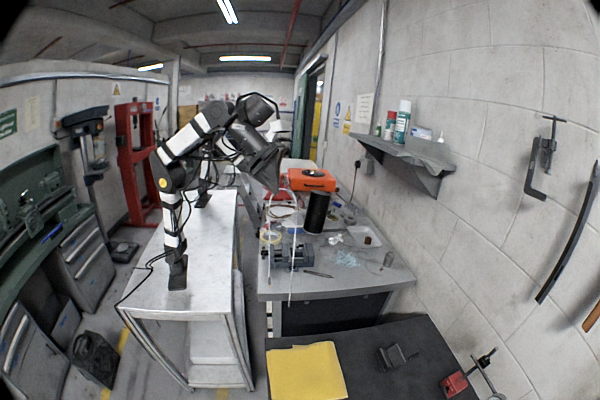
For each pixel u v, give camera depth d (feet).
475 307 1.676
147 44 6.598
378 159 3.820
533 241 1.117
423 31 2.178
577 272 0.626
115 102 6.019
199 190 3.963
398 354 1.591
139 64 12.948
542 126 0.946
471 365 1.486
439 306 2.234
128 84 6.580
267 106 1.516
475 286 1.733
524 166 1.207
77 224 3.282
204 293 2.137
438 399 1.188
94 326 3.221
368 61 4.072
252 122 1.596
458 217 2.076
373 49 3.768
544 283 0.938
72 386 1.420
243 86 18.602
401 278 2.766
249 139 1.598
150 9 4.855
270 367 1.542
